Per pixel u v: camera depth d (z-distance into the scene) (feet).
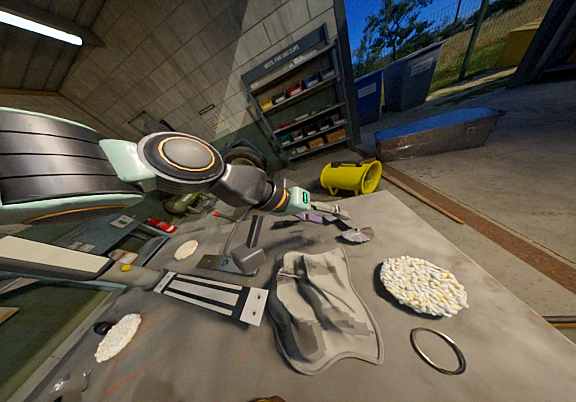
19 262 0.659
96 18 4.667
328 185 4.523
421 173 4.176
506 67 8.501
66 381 0.738
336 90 5.854
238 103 6.406
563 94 4.590
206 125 7.198
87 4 4.299
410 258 0.570
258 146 8.000
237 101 6.347
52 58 5.060
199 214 8.330
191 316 0.772
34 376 3.631
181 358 0.628
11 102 5.110
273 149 8.116
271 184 0.490
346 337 0.454
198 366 0.581
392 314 0.491
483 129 3.808
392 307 0.504
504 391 0.325
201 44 5.038
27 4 3.667
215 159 0.326
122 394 0.604
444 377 0.365
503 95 5.994
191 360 0.608
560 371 0.320
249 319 0.570
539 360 0.338
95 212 0.216
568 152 3.030
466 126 3.822
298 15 4.488
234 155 7.013
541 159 3.133
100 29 4.842
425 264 0.531
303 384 0.443
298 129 7.208
